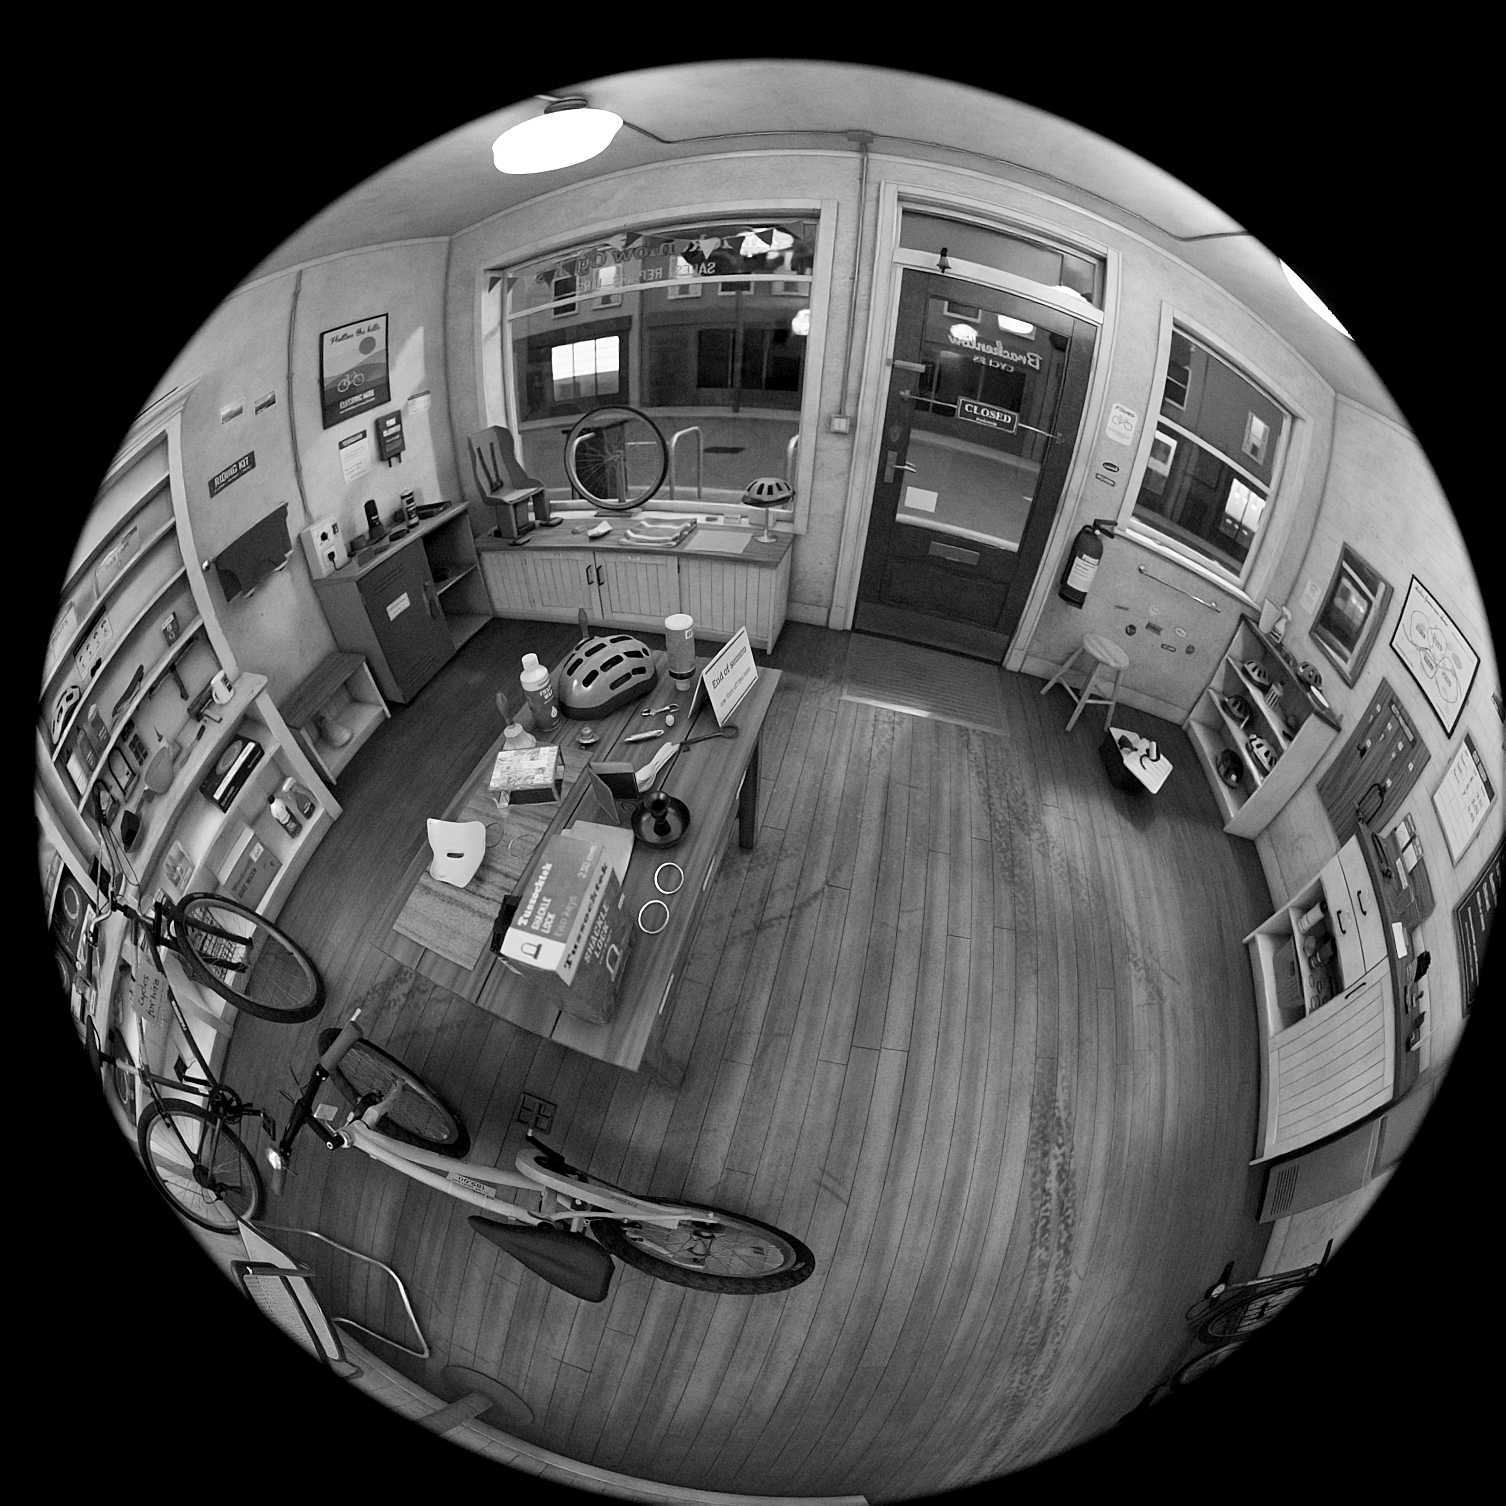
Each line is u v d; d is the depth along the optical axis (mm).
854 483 2118
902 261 1149
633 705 1169
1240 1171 758
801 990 1446
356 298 691
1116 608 2180
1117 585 2083
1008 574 2269
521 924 522
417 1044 1170
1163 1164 926
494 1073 1168
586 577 2406
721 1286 543
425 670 2207
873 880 1719
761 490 2191
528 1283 712
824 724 2234
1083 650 2216
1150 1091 1138
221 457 596
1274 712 1675
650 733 1084
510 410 2146
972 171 521
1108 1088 1177
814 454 2053
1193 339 874
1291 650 1611
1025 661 2604
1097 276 869
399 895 785
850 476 2088
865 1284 818
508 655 2509
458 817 920
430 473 2116
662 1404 427
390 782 1864
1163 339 938
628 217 1025
